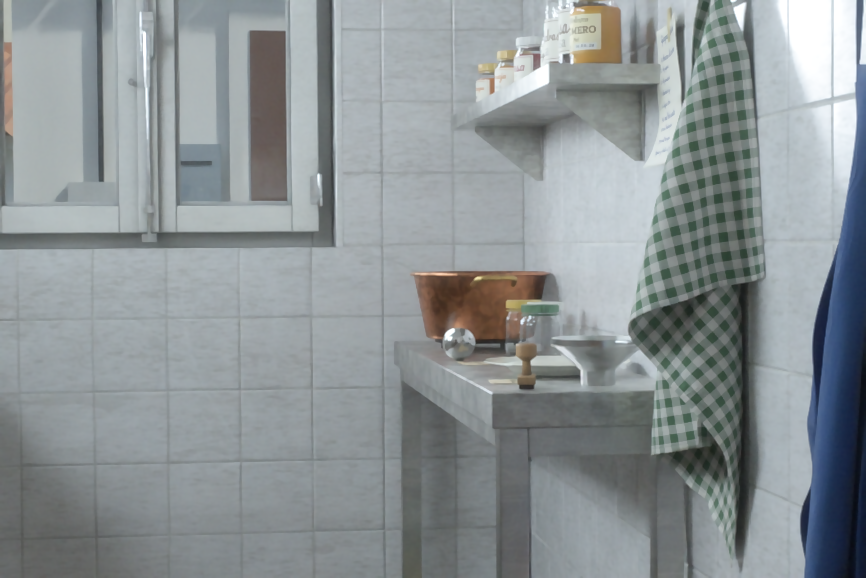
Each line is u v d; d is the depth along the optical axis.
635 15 2.853
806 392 2.046
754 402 2.243
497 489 2.525
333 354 3.842
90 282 3.777
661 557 2.531
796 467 2.084
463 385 2.770
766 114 2.187
